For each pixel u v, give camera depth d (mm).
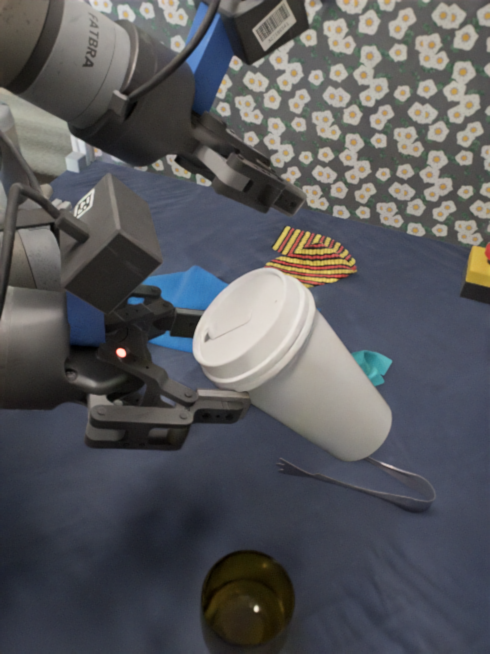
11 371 317
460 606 544
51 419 677
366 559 573
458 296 880
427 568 569
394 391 734
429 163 905
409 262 937
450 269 929
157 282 840
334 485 632
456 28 773
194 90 346
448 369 767
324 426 403
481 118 835
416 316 842
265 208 389
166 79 329
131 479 625
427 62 812
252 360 352
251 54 339
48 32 285
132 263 295
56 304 337
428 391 737
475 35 770
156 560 562
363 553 577
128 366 347
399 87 847
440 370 765
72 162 1082
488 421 707
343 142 932
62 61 295
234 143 381
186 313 419
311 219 1016
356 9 800
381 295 873
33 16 278
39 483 616
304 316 359
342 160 953
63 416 681
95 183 1069
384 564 570
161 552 568
